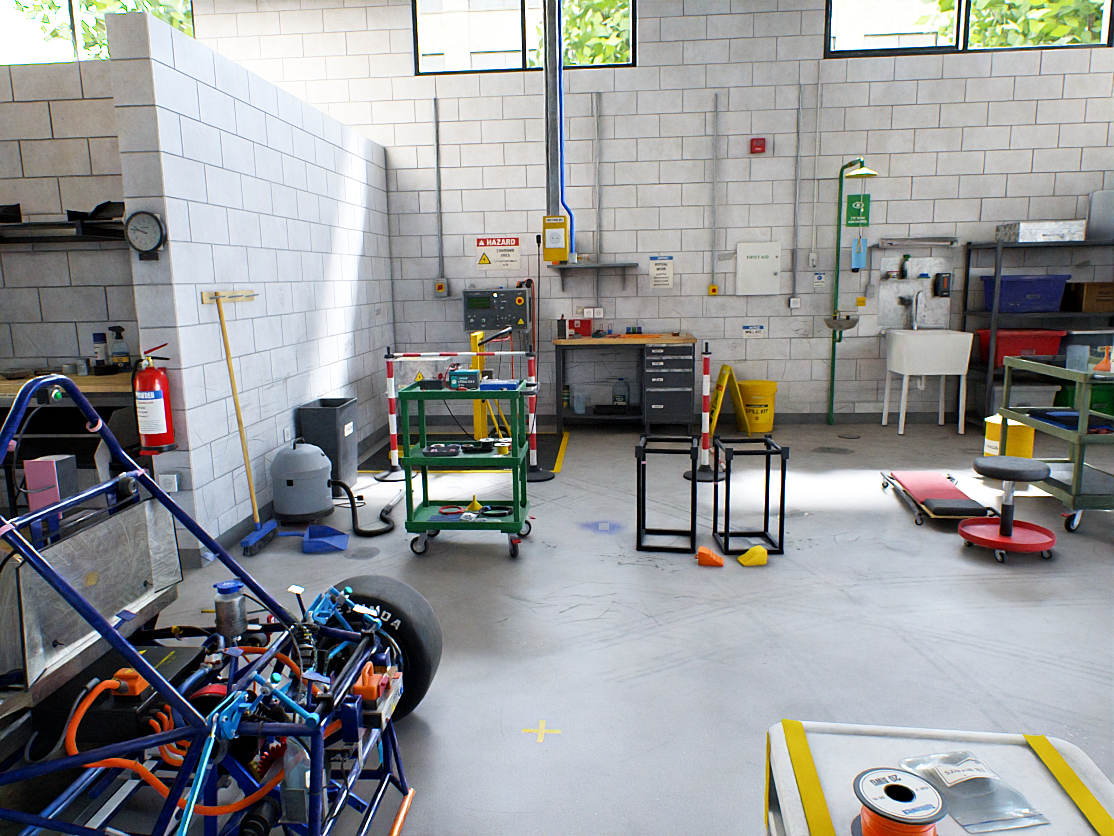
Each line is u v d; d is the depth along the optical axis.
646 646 3.020
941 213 6.960
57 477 1.710
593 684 2.748
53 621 1.659
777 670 2.818
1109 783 0.838
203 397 3.978
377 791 2.029
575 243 7.251
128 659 1.567
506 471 5.765
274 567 3.936
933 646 2.973
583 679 2.783
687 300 7.262
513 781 2.228
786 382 7.321
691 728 2.470
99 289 4.469
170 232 3.687
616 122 7.040
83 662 1.723
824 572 3.724
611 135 7.062
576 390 7.488
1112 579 3.572
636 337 6.809
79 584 1.741
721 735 2.429
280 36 7.136
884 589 3.512
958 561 3.829
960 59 6.734
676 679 2.770
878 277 7.095
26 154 4.367
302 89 7.202
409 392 3.867
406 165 7.248
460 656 2.971
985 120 6.801
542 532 4.390
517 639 3.100
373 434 6.836
